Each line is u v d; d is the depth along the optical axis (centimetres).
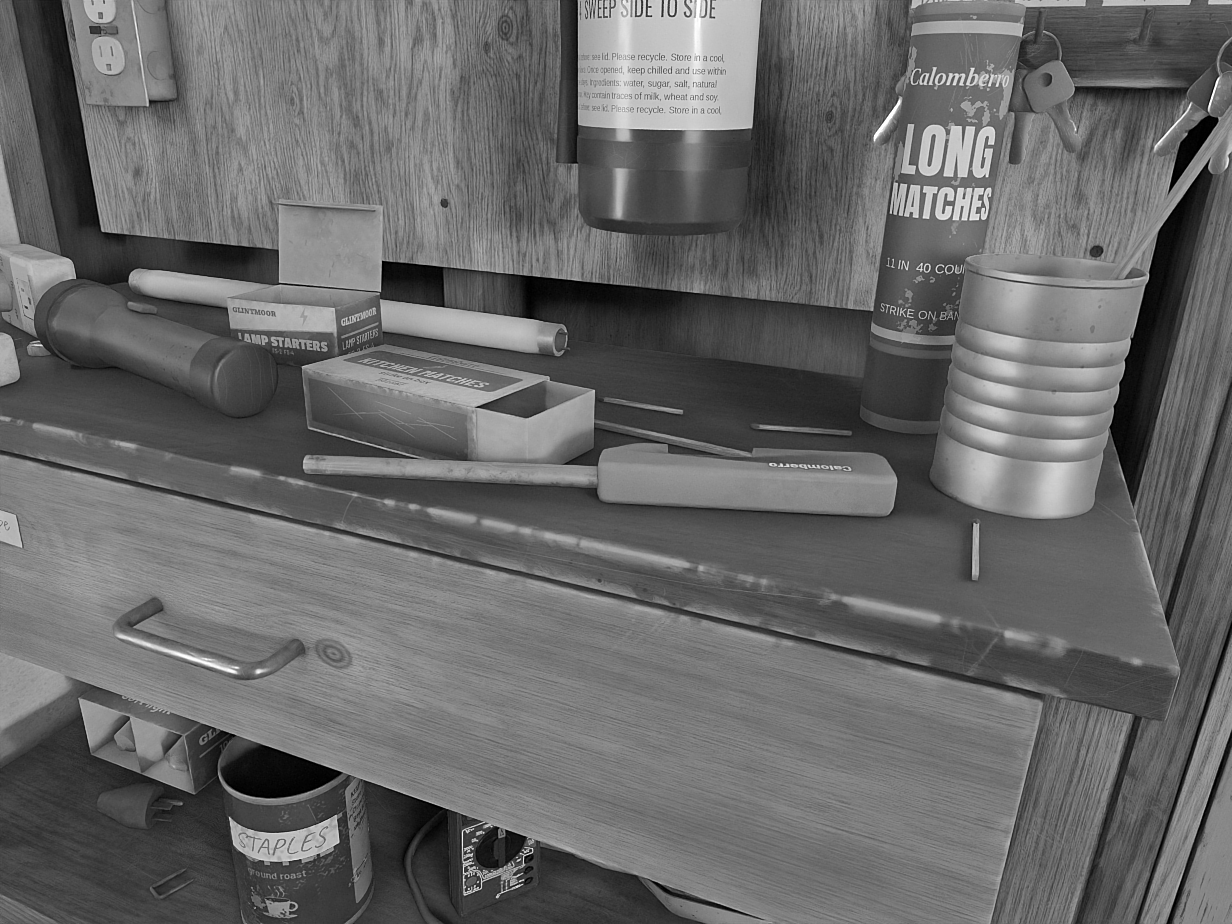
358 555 43.7
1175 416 57.5
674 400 57.5
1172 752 64.5
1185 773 64.8
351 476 44.2
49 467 50.9
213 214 80.0
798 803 38.4
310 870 65.6
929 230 48.6
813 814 38.3
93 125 82.1
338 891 67.8
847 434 51.7
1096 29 49.5
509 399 50.3
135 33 71.9
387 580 43.5
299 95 72.6
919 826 36.5
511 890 72.2
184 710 53.4
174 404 53.9
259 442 48.3
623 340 80.4
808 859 39.2
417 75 68.0
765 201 61.1
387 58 68.5
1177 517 59.4
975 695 33.7
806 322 73.5
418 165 70.5
